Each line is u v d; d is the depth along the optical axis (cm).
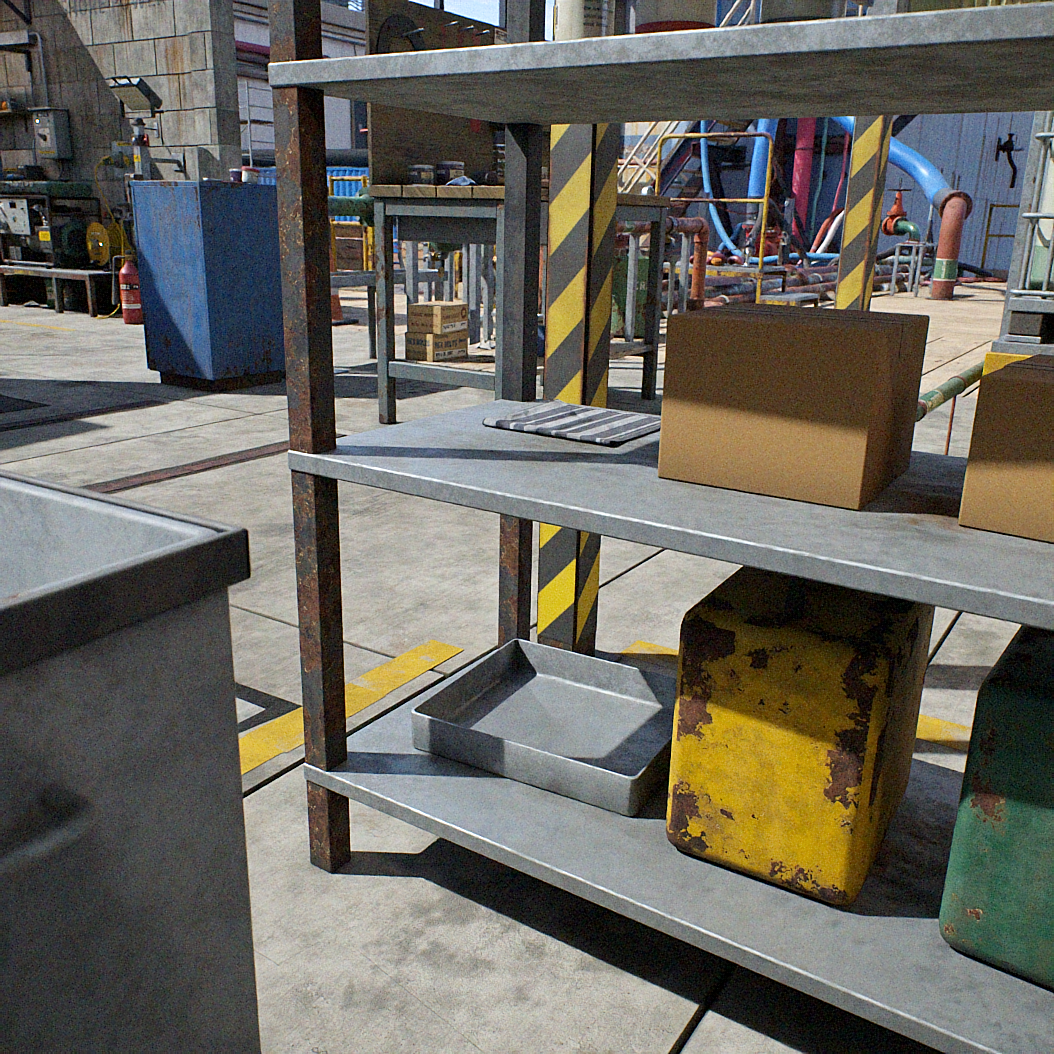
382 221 354.2
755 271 783.8
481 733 116.6
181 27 669.3
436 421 123.9
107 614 47.3
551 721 129.1
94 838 49.8
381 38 341.5
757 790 96.2
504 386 138.9
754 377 91.8
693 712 97.8
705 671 96.0
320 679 113.7
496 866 123.4
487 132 400.6
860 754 90.1
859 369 86.6
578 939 111.3
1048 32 61.7
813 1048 97.5
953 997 85.2
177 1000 56.8
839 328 86.8
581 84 88.6
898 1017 83.6
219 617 54.5
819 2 93.2
